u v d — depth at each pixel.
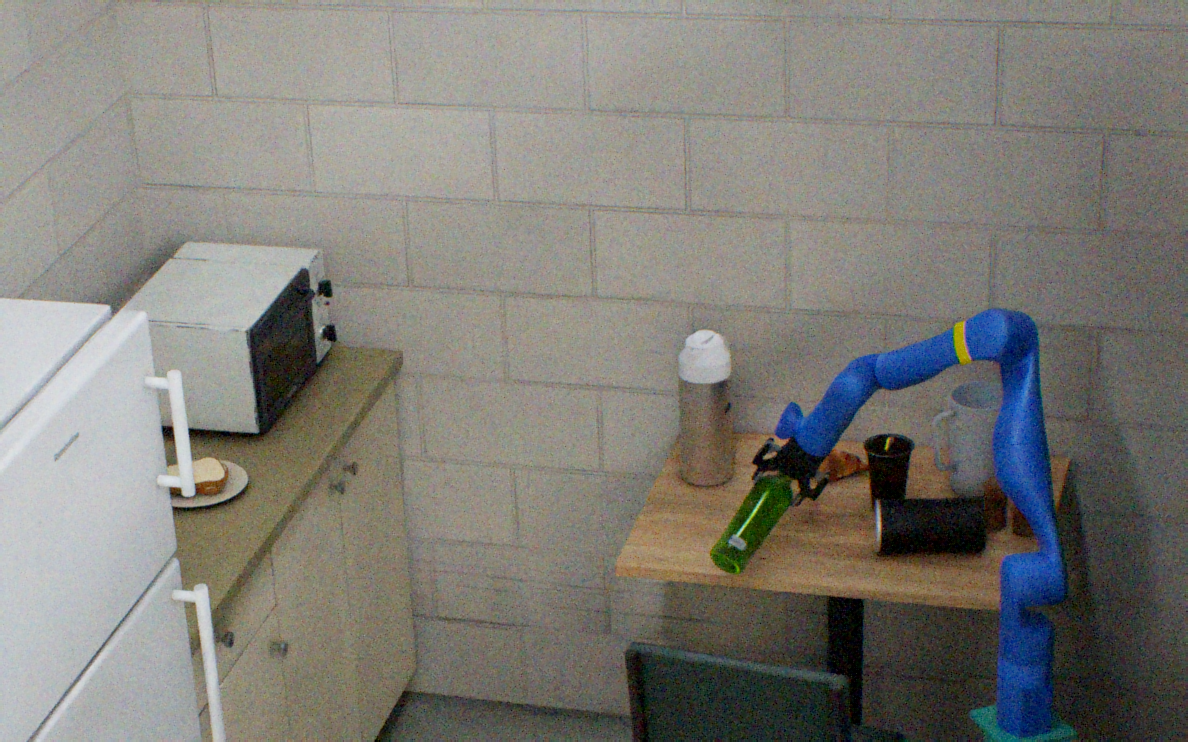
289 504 5.135
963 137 5.145
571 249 5.532
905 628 5.709
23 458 3.818
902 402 5.456
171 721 4.436
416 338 5.754
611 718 6.046
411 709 6.148
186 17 5.561
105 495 4.101
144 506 4.248
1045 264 5.215
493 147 5.477
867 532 5.179
